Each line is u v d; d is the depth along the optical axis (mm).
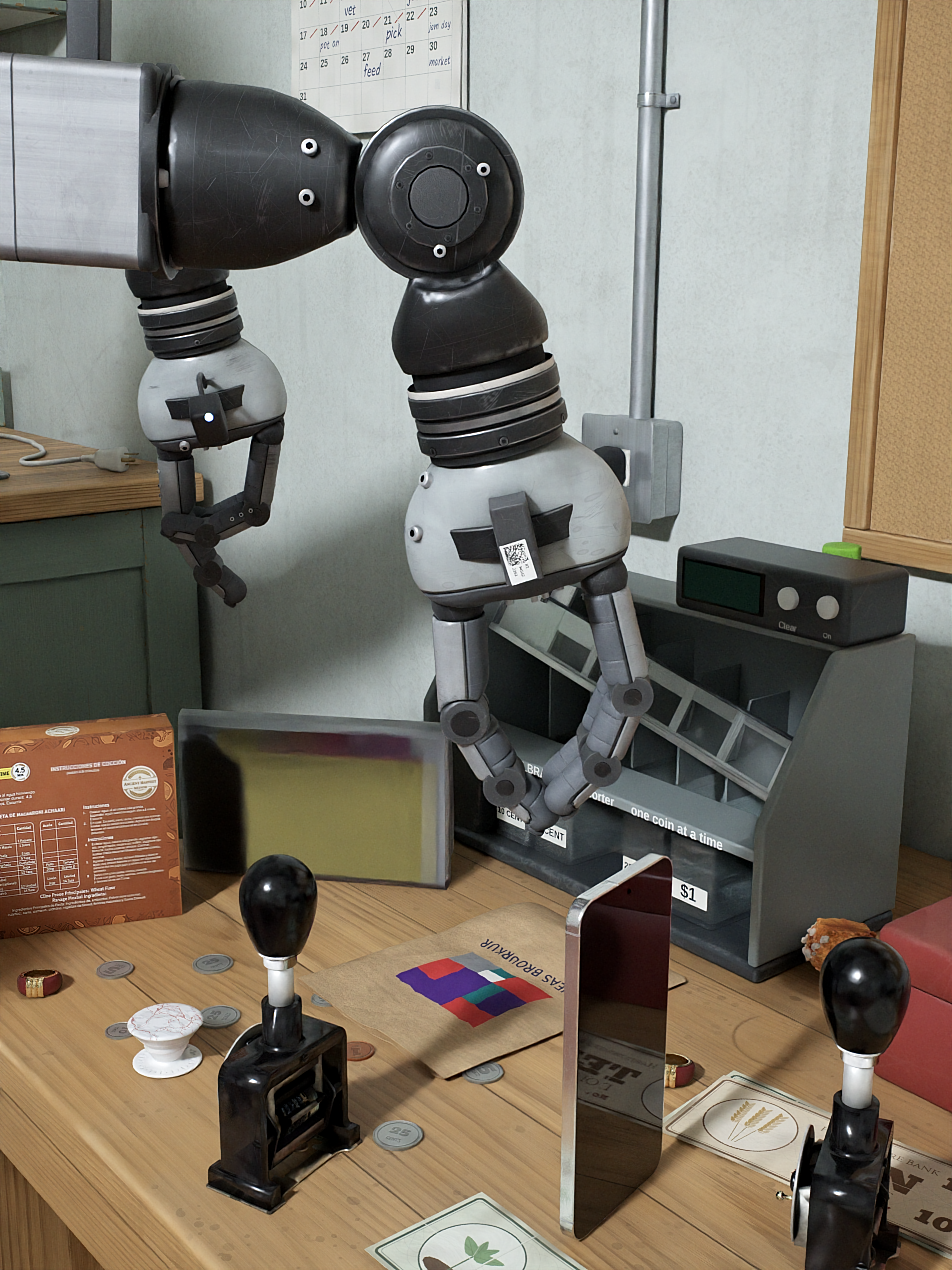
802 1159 629
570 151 1293
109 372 2041
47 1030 849
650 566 1294
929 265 1021
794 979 912
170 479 943
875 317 1053
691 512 1247
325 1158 728
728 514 1216
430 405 574
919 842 1119
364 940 961
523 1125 759
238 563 1847
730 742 980
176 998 886
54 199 533
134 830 971
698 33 1165
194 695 1919
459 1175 718
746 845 901
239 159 534
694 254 1202
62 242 537
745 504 1200
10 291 2255
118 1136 748
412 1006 874
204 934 968
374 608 1632
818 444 1135
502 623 1137
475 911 1003
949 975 756
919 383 1041
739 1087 791
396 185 537
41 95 524
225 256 557
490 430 569
